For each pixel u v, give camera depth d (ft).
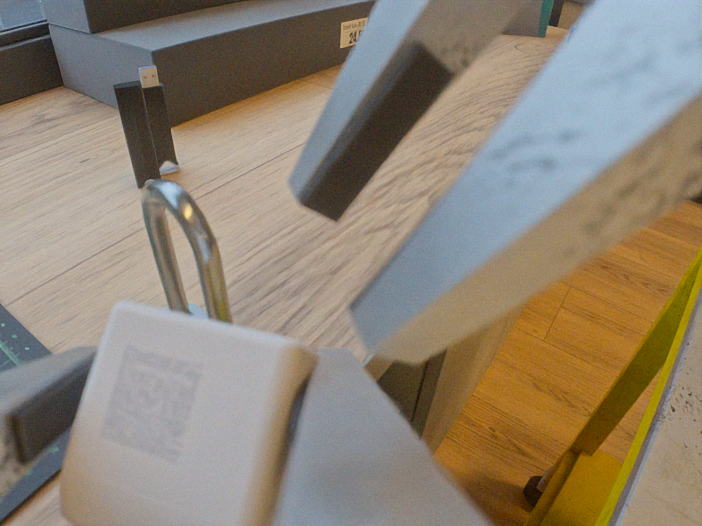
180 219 0.406
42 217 0.958
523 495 2.601
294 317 0.772
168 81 1.250
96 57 1.352
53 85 1.577
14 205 0.989
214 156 1.198
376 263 0.891
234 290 0.815
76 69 1.468
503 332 2.831
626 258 4.435
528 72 1.934
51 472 0.528
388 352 0.185
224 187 1.080
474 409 3.057
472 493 2.607
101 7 1.296
